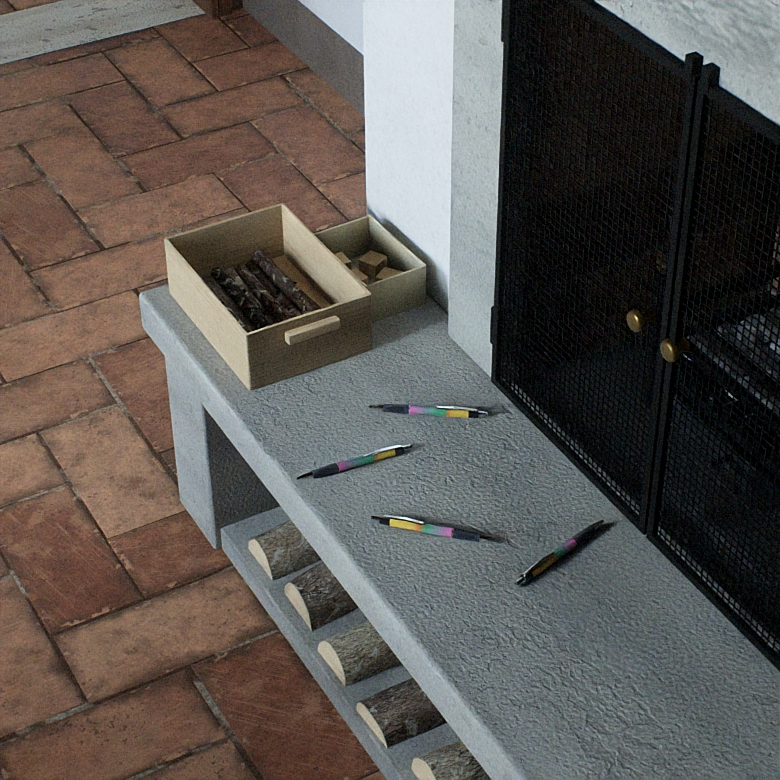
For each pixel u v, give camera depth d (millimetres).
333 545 1931
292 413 2099
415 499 1978
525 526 1941
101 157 3269
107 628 2322
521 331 2022
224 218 3102
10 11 3745
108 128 3353
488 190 2002
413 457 2035
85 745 2167
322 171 3224
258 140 3314
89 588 2381
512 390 2096
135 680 2250
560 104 1930
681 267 1683
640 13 1631
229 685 2242
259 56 3577
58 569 2410
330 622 2272
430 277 2280
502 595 1858
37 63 3561
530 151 1876
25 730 2188
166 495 2529
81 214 3115
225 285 2258
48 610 2349
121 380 2740
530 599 1853
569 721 1721
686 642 1803
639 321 1739
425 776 2048
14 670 2265
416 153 2203
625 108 1983
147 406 2689
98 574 2402
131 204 3140
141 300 2296
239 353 2121
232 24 3690
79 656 2283
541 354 2138
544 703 1740
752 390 1954
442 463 2026
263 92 3460
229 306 2232
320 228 3075
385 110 2244
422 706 2118
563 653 1792
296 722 2193
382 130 2270
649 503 1884
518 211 1941
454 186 2073
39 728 2189
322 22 3416
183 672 2260
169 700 2223
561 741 1702
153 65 3550
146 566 2413
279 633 2313
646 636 1810
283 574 2335
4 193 3173
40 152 3285
